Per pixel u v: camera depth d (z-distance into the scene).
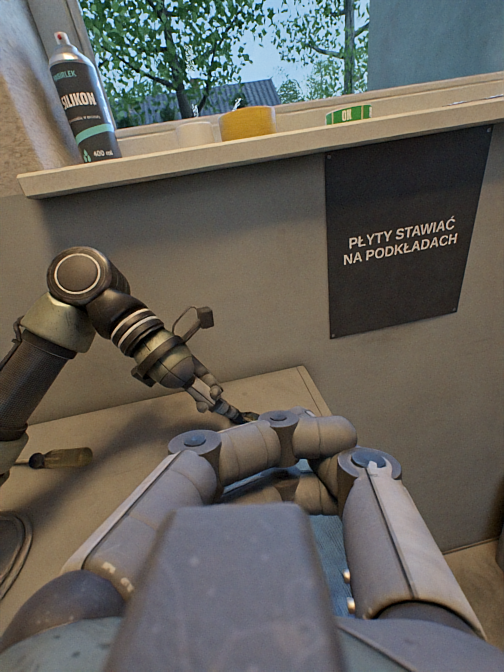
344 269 0.528
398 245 0.524
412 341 0.632
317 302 0.552
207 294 0.510
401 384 0.685
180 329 0.532
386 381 0.672
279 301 0.538
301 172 0.447
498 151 0.480
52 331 0.305
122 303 0.320
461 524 1.047
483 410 0.777
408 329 0.615
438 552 0.063
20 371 0.304
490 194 0.511
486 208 0.521
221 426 0.488
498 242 0.556
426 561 0.057
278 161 0.435
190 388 0.347
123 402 0.583
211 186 0.436
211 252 0.479
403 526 0.066
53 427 0.553
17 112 0.366
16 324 0.327
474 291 0.599
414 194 0.487
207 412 0.524
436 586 0.052
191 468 0.078
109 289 0.320
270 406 0.513
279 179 0.446
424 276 0.561
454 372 0.695
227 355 0.573
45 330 0.303
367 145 0.443
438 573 0.055
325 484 0.104
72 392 0.554
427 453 0.823
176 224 0.452
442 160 0.470
